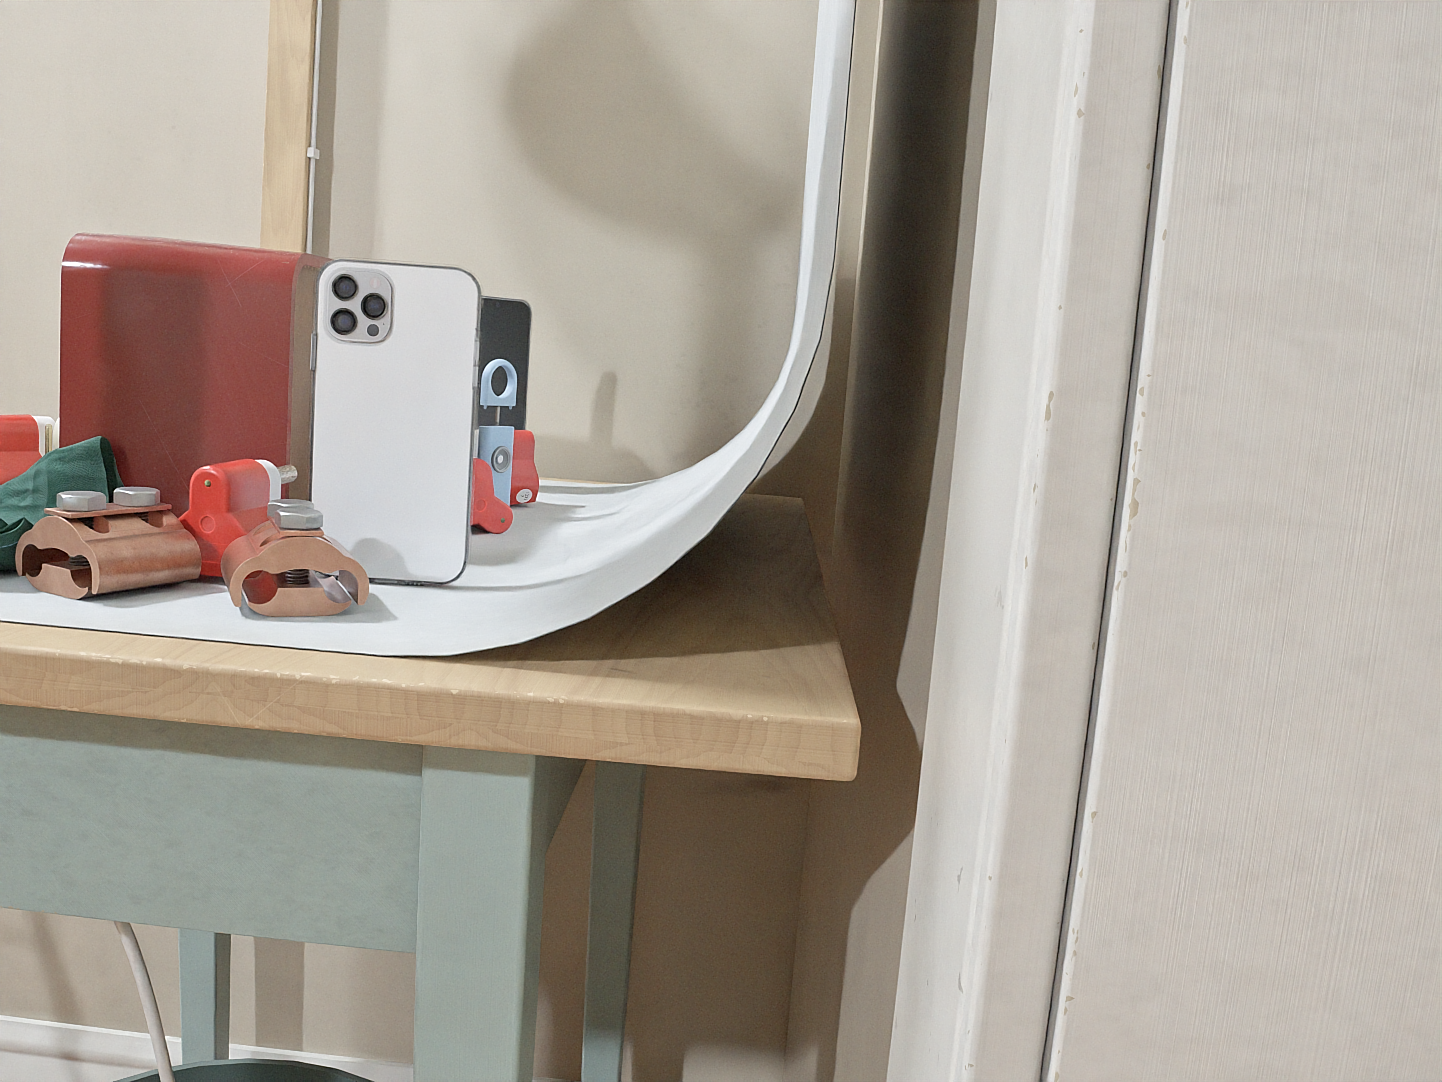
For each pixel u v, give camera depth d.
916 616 0.533
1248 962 0.252
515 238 1.091
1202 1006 0.253
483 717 0.426
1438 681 0.242
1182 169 0.230
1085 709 0.252
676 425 1.109
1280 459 0.237
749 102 1.067
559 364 1.105
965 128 0.499
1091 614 0.249
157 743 0.480
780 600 0.620
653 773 1.155
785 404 0.528
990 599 0.275
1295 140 0.229
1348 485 0.237
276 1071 0.862
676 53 1.064
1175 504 0.239
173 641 0.453
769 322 1.093
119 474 0.627
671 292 1.093
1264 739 0.245
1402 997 0.252
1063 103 0.243
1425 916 0.249
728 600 0.610
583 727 0.425
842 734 0.422
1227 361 0.235
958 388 0.468
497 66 1.071
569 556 0.664
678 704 0.425
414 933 0.487
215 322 0.620
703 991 1.184
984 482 0.294
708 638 0.526
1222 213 0.231
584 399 1.109
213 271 0.618
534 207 1.087
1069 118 0.238
